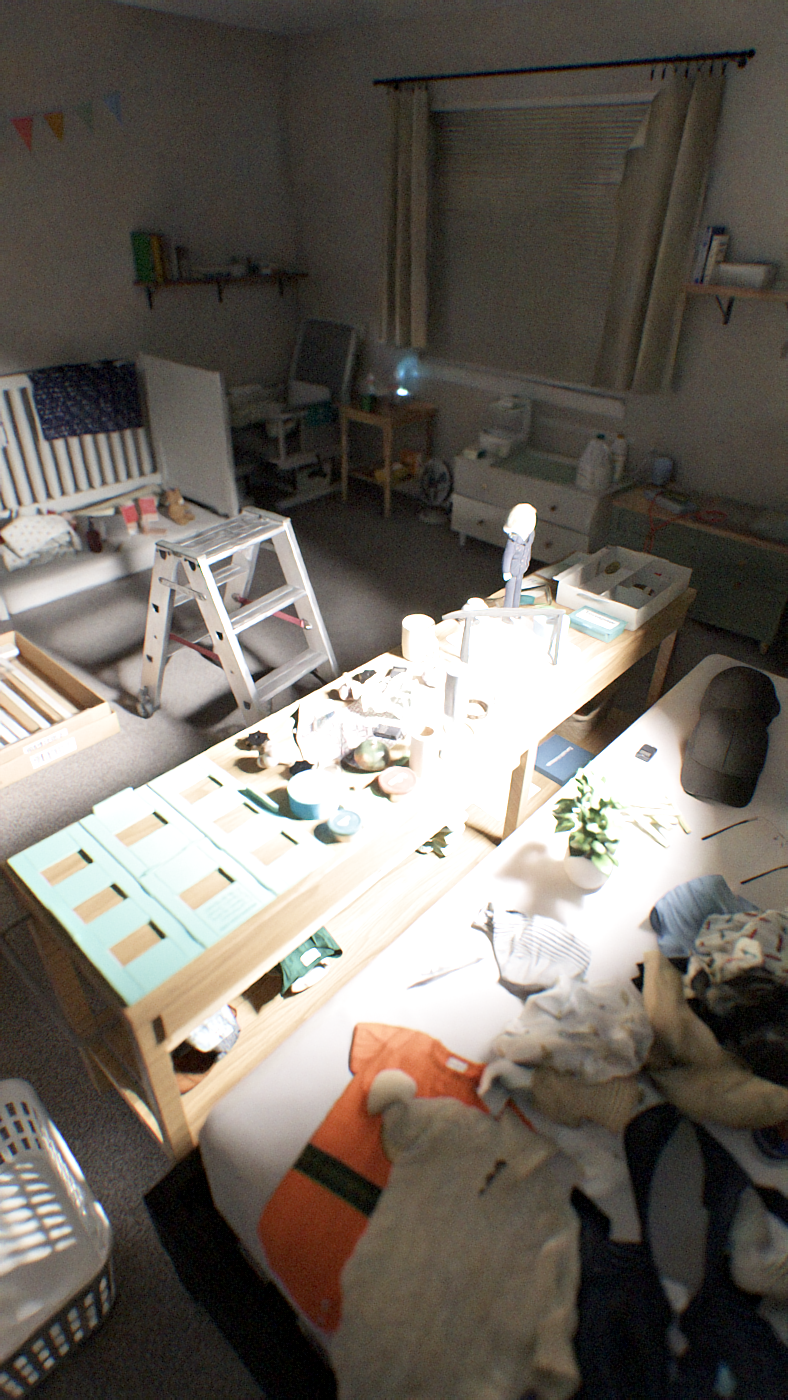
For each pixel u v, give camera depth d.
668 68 3.050
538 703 1.720
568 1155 1.060
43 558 3.661
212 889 1.243
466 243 4.038
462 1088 1.128
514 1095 1.109
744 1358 0.865
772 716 1.896
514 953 1.316
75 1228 1.458
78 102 3.597
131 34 3.648
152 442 4.603
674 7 2.954
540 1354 0.857
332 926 1.786
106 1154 1.574
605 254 3.566
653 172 3.185
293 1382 1.015
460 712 1.462
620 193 3.229
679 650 3.383
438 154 3.932
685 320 3.398
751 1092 1.073
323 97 4.210
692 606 3.468
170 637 2.616
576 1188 1.019
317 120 4.300
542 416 4.094
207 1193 1.280
